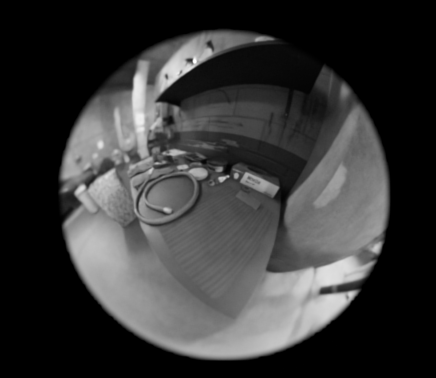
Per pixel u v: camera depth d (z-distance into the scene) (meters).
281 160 0.367
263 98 0.221
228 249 0.172
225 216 0.243
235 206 0.279
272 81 0.117
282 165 0.377
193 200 0.257
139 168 0.351
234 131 0.425
